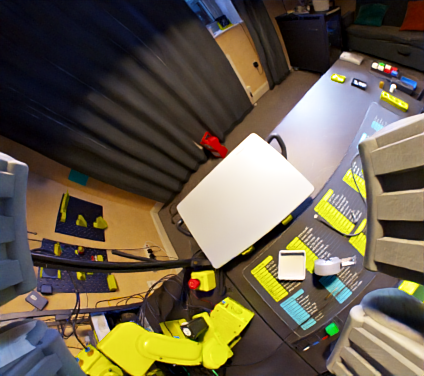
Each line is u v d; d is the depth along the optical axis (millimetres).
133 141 1017
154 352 126
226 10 697
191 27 612
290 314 256
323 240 291
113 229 1042
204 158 1577
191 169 1582
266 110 1465
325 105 391
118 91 670
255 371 198
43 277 265
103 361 64
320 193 331
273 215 336
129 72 637
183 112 1129
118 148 949
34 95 255
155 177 1344
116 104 744
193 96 1079
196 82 979
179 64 799
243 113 1510
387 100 240
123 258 901
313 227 315
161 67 747
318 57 952
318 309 226
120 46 470
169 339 176
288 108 1326
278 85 1507
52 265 92
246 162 393
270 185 354
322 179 341
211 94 1163
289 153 416
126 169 1091
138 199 1508
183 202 451
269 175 360
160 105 960
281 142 384
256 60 1202
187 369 272
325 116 382
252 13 650
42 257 82
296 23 703
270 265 336
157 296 484
